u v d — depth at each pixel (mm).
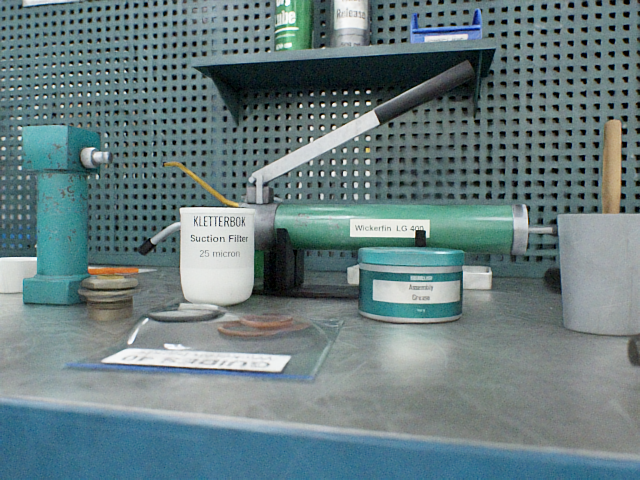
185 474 236
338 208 638
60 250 547
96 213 1058
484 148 891
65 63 1066
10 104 1098
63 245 548
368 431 220
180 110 1012
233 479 231
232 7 984
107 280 459
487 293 675
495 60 883
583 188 858
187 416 238
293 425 227
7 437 257
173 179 1019
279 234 626
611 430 223
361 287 497
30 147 544
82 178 562
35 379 286
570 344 386
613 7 841
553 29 862
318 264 959
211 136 999
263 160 978
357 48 784
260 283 761
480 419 235
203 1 1020
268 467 227
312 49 799
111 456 244
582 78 874
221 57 832
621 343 391
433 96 622
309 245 646
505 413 243
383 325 453
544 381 293
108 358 323
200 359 323
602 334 419
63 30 1066
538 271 876
